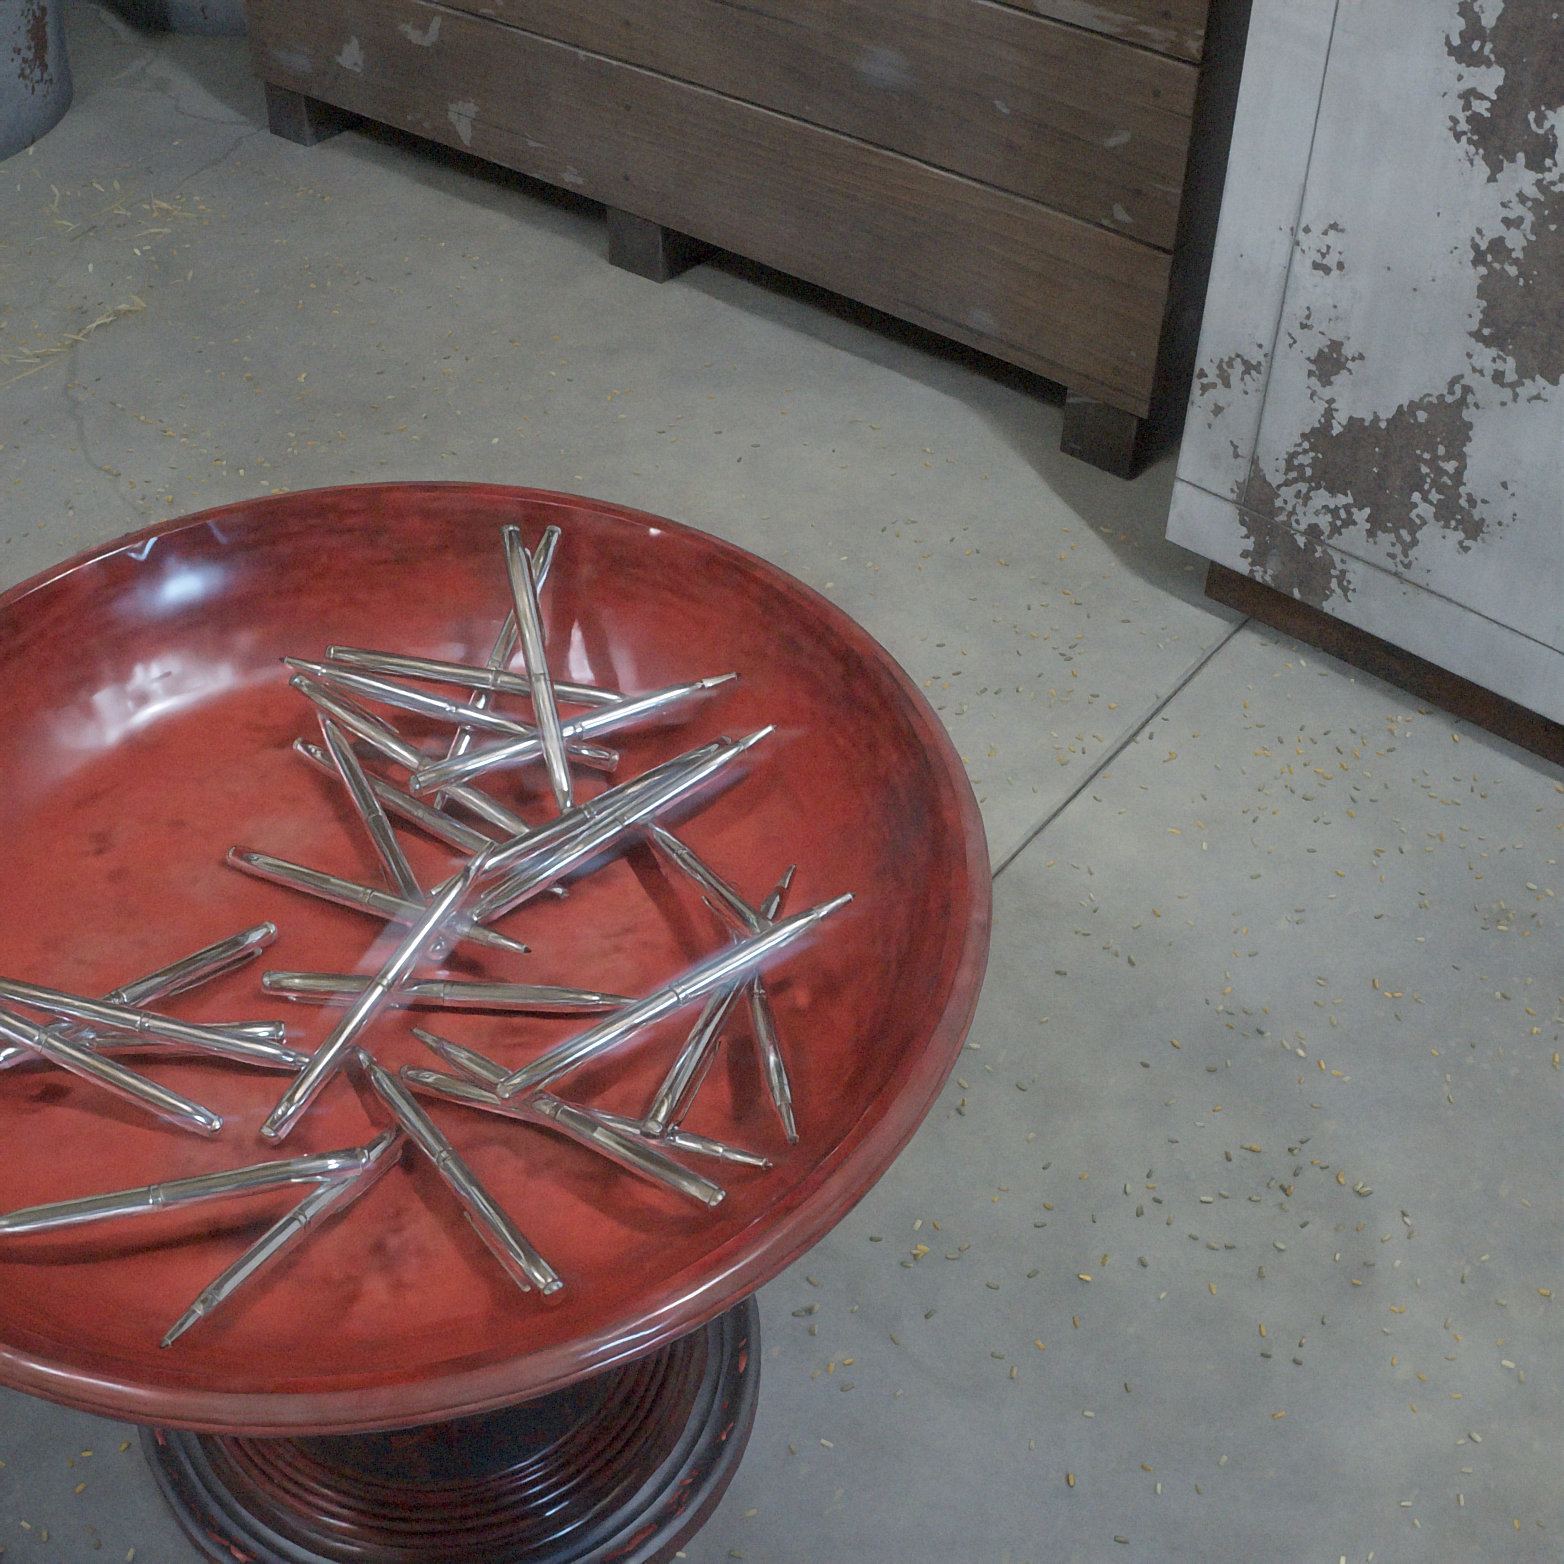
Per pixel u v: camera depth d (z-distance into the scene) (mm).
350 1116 654
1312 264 1102
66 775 761
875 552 1357
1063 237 1332
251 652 805
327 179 1768
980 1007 1066
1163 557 1361
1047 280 1362
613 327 1571
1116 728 1231
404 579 816
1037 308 1382
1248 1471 867
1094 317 1354
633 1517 824
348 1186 608
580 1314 566
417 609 816
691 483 1413
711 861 741
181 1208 592
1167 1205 974
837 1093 631
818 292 1617
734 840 748
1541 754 1218
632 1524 824
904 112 1355
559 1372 523
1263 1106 1020
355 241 1678
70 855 737
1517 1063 1041
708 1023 644
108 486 1407
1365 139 1034
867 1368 907
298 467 1424
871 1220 967
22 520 1377
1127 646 1290
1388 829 1171
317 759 761
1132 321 1336
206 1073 665
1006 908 1119
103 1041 657
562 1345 526
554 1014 688
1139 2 1187
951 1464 871
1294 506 1208
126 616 785
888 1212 970
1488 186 1002
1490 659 1175
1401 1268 947
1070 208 1314
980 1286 940
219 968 691
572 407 1484
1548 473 1077
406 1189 633
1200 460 1236
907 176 1387
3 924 710
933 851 676
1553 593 1119
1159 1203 975
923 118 1348
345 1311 596
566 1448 822
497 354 1539
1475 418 1089
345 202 1733
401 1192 632
